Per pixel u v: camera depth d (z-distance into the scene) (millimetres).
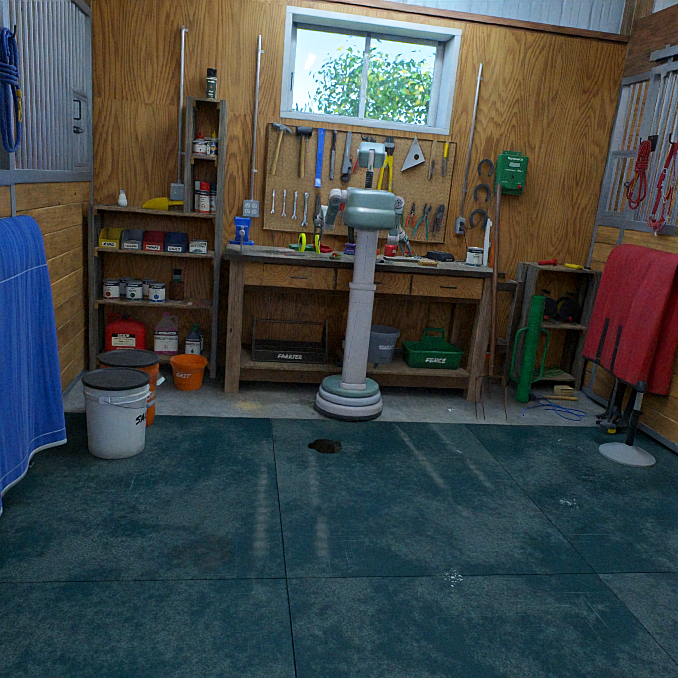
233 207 4192
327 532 2466
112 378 2938
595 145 4452
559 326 4480
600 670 1861
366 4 3975
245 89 4011
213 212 4026
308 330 4493
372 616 2006
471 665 1835
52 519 2383
